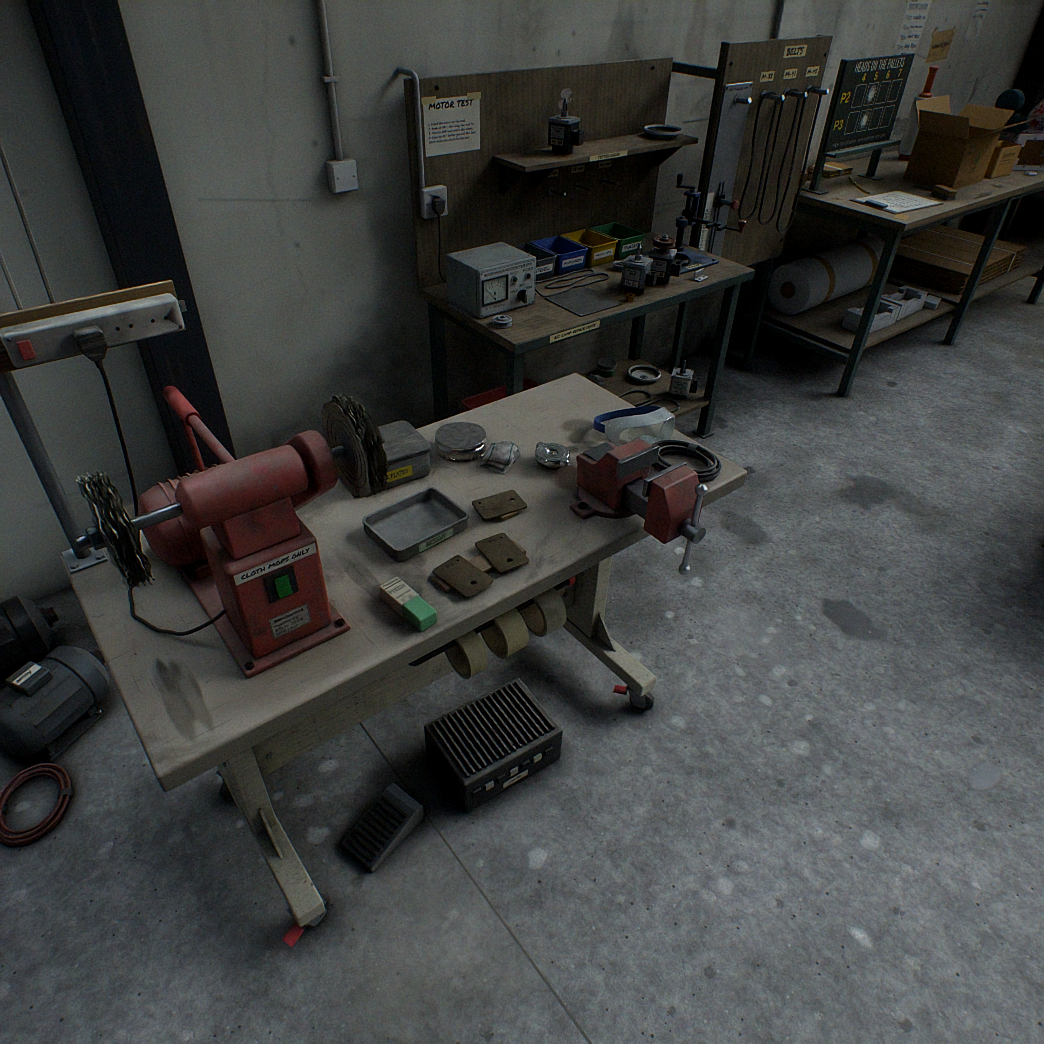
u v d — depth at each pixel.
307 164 2.112
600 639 2.015
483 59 2.276
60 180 1.779
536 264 2.482
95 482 0.879
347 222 2.272
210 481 0.955
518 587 1.255
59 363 1.978
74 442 2.104
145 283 1.871
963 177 3.295
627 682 1.938
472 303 2.265
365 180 2.240
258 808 1.512
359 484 1.089
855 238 4.125
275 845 1.519
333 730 1.653
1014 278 4.098
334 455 1.061
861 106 3.098
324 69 2.014
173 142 1.883
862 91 3.052
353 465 1.075
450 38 2.181
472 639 1.283
